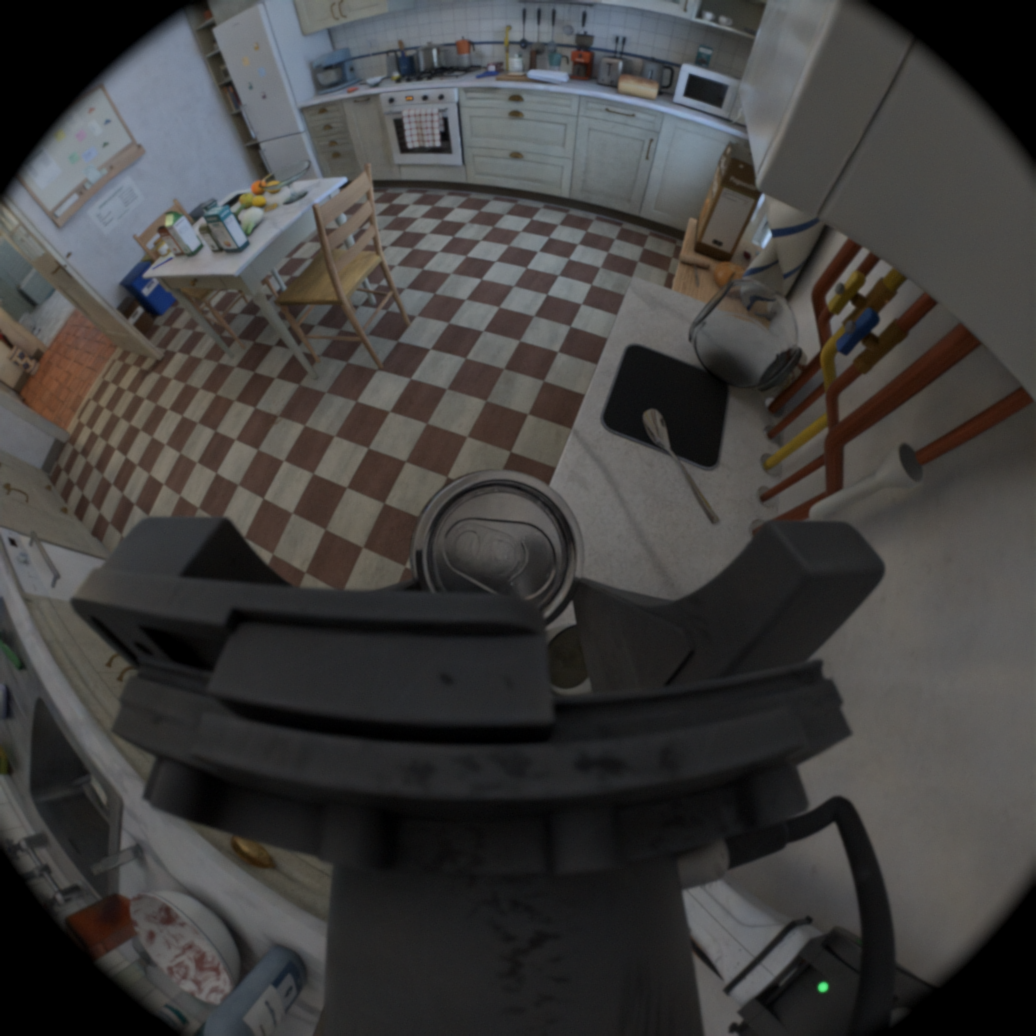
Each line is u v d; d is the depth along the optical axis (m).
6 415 0.977
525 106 1.415
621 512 0.525
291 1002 0.198
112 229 1.215
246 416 1.573
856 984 0.056
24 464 1.163
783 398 0.547
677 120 1.247
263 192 1.088
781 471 0.556
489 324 1.735
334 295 1.216
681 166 1.508
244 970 0.240
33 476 1.162
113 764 0.336
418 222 2.058
